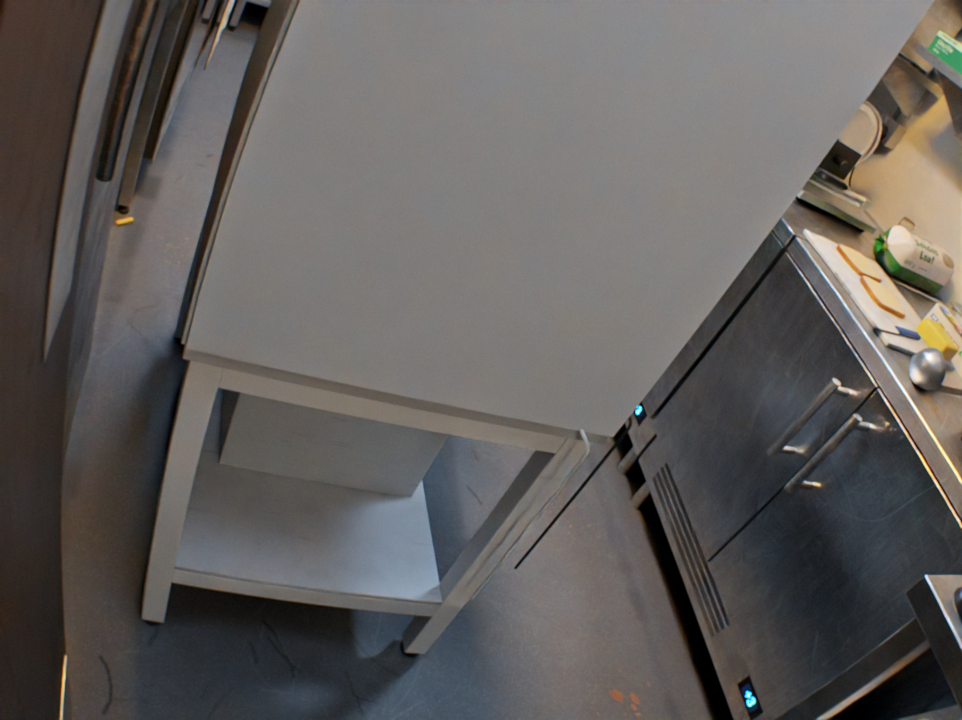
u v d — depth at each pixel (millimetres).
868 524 1418
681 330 1031
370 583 1347
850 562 1431
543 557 1926
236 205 757
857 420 1438
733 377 1863
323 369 934
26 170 273
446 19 683
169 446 994
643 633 1886
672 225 910
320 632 1465
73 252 467
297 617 1463
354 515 1444
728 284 994
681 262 951
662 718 1703
